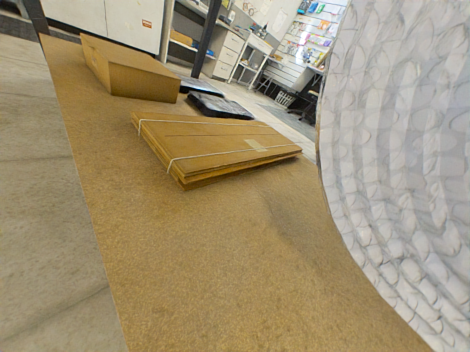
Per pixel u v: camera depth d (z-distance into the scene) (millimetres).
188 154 279
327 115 68
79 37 1428
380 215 63
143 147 312
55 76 388
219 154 320
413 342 217
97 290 278
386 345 200
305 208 366
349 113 63
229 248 219
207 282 178
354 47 56
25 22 1177
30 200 341
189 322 148
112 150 275
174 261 181
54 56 472
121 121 350
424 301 61
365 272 70
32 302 242
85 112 326
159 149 282
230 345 147
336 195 74
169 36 1810
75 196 383
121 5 1412
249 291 187
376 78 54
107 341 241
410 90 51
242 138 432
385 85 55
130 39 1628
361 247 72
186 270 179
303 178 486
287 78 3084
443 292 56
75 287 271
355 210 69
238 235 241
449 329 57
